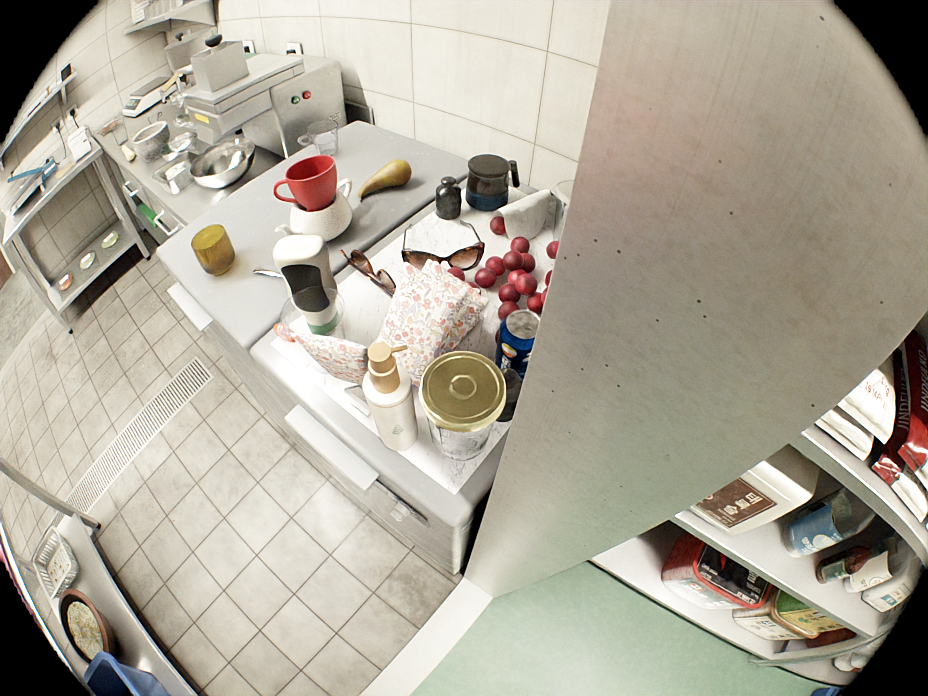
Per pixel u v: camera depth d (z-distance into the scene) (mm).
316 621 1214
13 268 2126
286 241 571
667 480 221
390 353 441
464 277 754
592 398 217
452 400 479
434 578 1329
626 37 91
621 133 114
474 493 569
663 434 198
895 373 433
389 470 584
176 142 1260
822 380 117
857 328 96
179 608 1160
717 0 66
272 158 1209
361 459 618
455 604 1280
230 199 928
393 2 875
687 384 166
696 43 79
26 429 1452
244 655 1105
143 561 1236
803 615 753
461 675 1139
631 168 121
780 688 967
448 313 582
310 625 1203
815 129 73
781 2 53
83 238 1929
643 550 1238
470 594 1301
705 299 134
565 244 161
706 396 163
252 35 1259
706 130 96
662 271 139
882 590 492
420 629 1226
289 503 1446
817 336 110
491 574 890
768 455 157
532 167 1041
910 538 326
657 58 90
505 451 336
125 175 1379
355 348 467
